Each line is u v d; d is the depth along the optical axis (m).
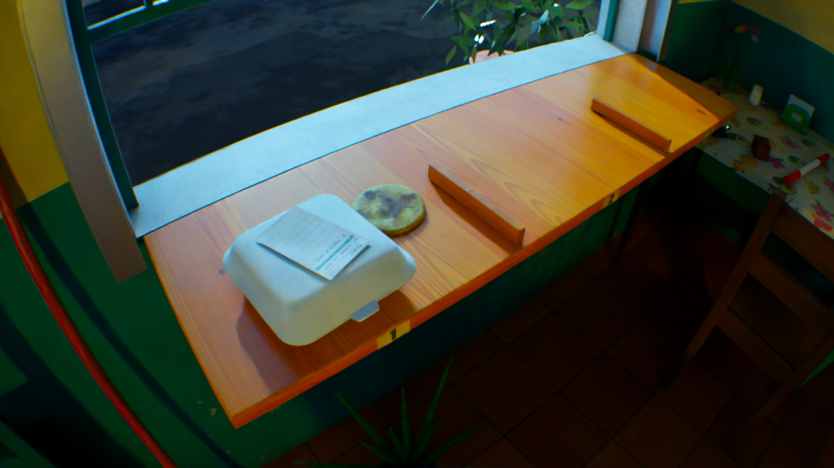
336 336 0.600
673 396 1.568
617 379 1.629
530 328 1.793
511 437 1.468
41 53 0.392
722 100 1.197
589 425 1.497
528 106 1.055
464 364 1.671
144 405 0.897
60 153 0.474
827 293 1.802
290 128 0.953
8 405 0.632
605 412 1.532
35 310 0.616
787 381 1.120
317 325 0.557
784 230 1.006
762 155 1.350
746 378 1.606
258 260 0.585
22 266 0.568
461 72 1.169
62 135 0.465
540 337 1.764
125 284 0.732
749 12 1.632
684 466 1.360
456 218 0.772
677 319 1.830
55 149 0.533
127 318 0.768
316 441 1.425
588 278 1.986
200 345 0.572
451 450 1.430
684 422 1.486
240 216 0.755
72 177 0.503
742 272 1.171
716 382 1.602
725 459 1.362
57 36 0.397
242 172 0.841
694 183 2.255
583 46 1.375
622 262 2.061
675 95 1.177
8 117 0.454
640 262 2.064
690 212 2.342
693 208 2.317
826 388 1.530
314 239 0.616
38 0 0.354
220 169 0.847
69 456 0.799
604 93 1.137
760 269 1.118
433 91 1.085
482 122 0.991
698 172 2.210
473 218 0.773
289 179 0.829
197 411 1.023
